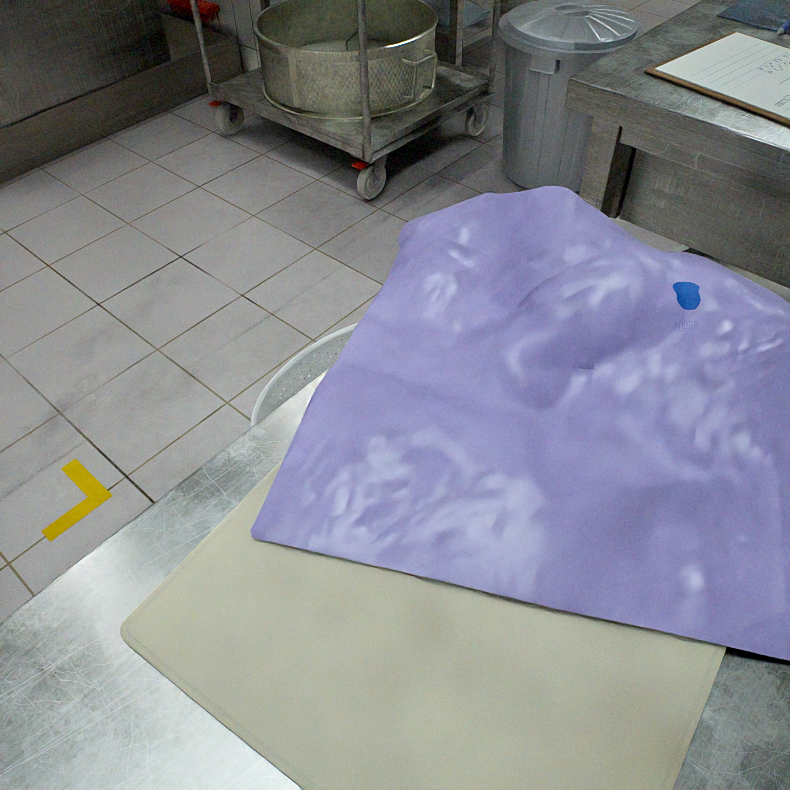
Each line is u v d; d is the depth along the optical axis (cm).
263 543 40.2
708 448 42.9
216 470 44.3
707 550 38.4
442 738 32.6
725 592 36.8
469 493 40.5
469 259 55.5
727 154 77.6
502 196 54.7
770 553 38.4
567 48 194.8
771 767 31.5
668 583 37.6
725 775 31.4
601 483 40.1
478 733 32.7
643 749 32.0
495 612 37.0
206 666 35.2
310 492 41.5
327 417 45.2
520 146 225.5
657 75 85.3
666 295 46.8
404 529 40.2
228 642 36.1
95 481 154.2
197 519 41.8
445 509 40.5
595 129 90.5
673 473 40.6
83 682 35.0
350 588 38.1
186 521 41.7
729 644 35.2
